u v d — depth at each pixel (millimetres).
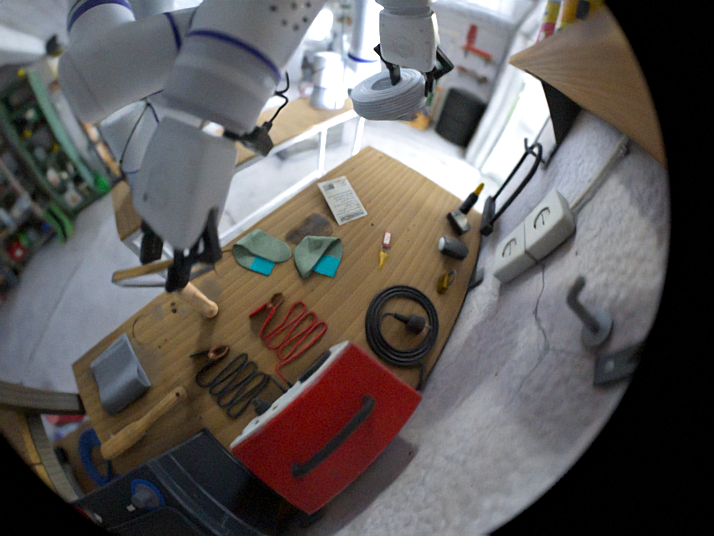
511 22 807
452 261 411
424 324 295
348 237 461
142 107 427
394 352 292
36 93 647
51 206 1145
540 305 129
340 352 206
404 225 482
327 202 505
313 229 474
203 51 108
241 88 132
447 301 350
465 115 2102
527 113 1243
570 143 156
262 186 1797
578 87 60
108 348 258
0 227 673
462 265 402
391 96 310
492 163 1887
